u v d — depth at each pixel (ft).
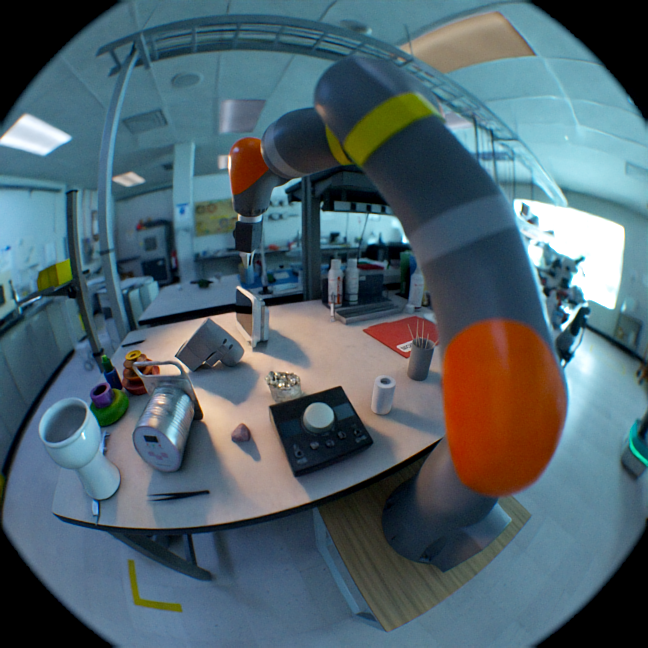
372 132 0.562
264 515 0.906
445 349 0.711
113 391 1.443
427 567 0.886
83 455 0.585
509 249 0.536
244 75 4.069
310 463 1.104
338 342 2.577
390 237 15.776
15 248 2.804
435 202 0.609
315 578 1.951
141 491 0.852
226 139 9.405
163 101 4.054
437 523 0.880
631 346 4.917
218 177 10.145
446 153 0.522
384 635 0.959
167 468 1.027
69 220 1.213
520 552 1.501
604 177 3.404
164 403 1.149
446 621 0.920
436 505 0.896
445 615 1.031
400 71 0.482
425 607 0.590
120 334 2.827
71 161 4.156
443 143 0.512
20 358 2.734
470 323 0.612
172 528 0.717
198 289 4.747
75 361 6.144
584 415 3.564
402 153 0.570
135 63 1.169
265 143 1.106
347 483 1.100
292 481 1.110
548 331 0.486
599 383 4.447
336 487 1.078
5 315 2.099
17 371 2.467
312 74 4.469
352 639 0.958
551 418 0.424
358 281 3.576
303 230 3.730
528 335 0.488
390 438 1.382
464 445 0.587
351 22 1.979
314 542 2.516
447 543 0.853
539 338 0.478
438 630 0.808
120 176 9.454
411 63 2.402
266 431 1.444
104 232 2.206
